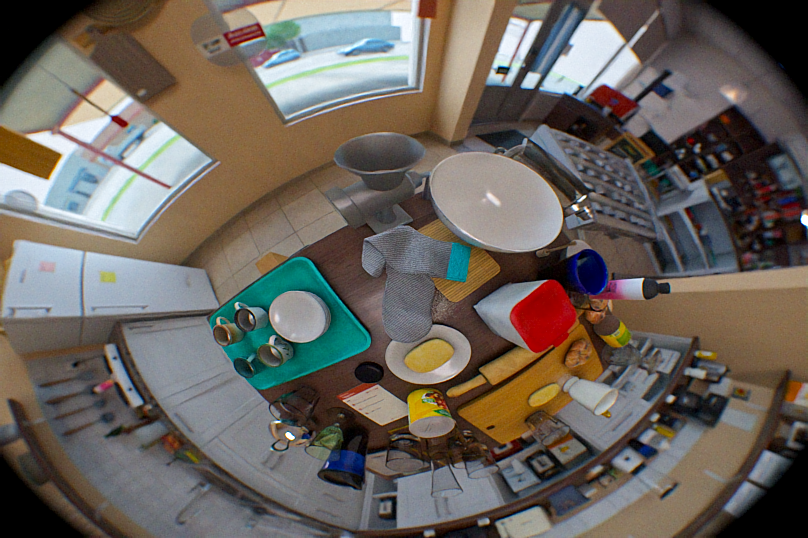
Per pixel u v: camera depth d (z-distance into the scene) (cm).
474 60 41.7
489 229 31.5
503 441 25.2
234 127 54.6
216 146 58.8
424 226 35.2
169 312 67.5
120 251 53.0
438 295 33.3
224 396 65.5
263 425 67.7
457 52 39.9
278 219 133.2
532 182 24.7
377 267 32.6
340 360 29.4
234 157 75.5
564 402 26.7
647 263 127.0
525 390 28.1
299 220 132.6
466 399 29.5
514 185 27.7
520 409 27.1
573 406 67.6
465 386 27.1
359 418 28.7
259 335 31.5
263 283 32.3
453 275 32.6
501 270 34.0
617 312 97.7
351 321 31.7
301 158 113.6
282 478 35.0
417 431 19.6
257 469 32.6
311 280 33.5
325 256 34.5
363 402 29.5
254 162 90.5
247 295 32.1
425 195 32.1
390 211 30.4
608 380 72.2
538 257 34.5
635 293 17.9
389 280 33.3
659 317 57.9
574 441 43.5
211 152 60.2
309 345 31.4
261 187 118.5
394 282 33.2
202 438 29.7
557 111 109.5
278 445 59.2
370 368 29.1
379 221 34.4
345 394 29.8
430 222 35.6
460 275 32.7
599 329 29.2
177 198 69.1
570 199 21.9
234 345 30.9
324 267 34.2
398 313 31.8
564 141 61.4
